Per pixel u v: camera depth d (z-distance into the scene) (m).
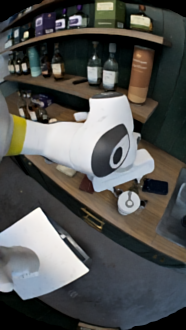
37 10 0.325
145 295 0.884
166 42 0.312
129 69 0.638
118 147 0.238
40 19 0.415
